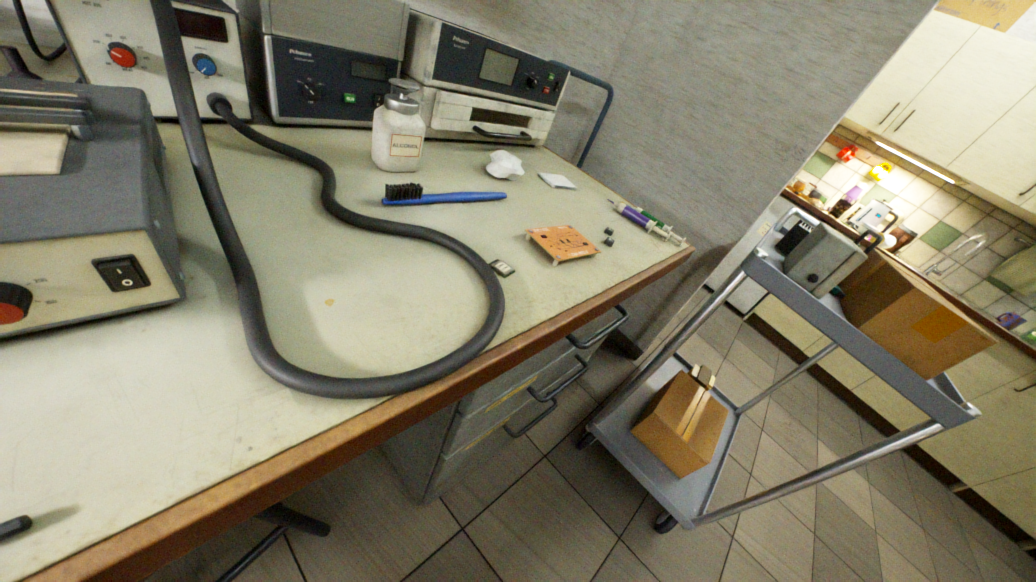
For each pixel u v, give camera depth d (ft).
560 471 3.220
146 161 0.548
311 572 1.968
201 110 1.028
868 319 1.590
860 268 2.229
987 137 4.410
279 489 0.468
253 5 0.992
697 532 3.172
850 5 2.243
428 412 0.694
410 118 1.176
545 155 2.241
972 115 4.451
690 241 3.842
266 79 1.112
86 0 0.698
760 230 6.628
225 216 0.663
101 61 0.784
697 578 2.810
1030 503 4.614
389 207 1.083
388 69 1.369
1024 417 4.460
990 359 4.603
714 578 2.855
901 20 2.084
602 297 1.133
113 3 0.734
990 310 5.487
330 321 0.679
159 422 0.426
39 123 0.463
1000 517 5.062
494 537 2.561
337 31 1.137
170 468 0.395
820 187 6.930
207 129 1.050
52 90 0.592
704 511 2.780
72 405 0.393
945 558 4.026
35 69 0.946
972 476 5.100
